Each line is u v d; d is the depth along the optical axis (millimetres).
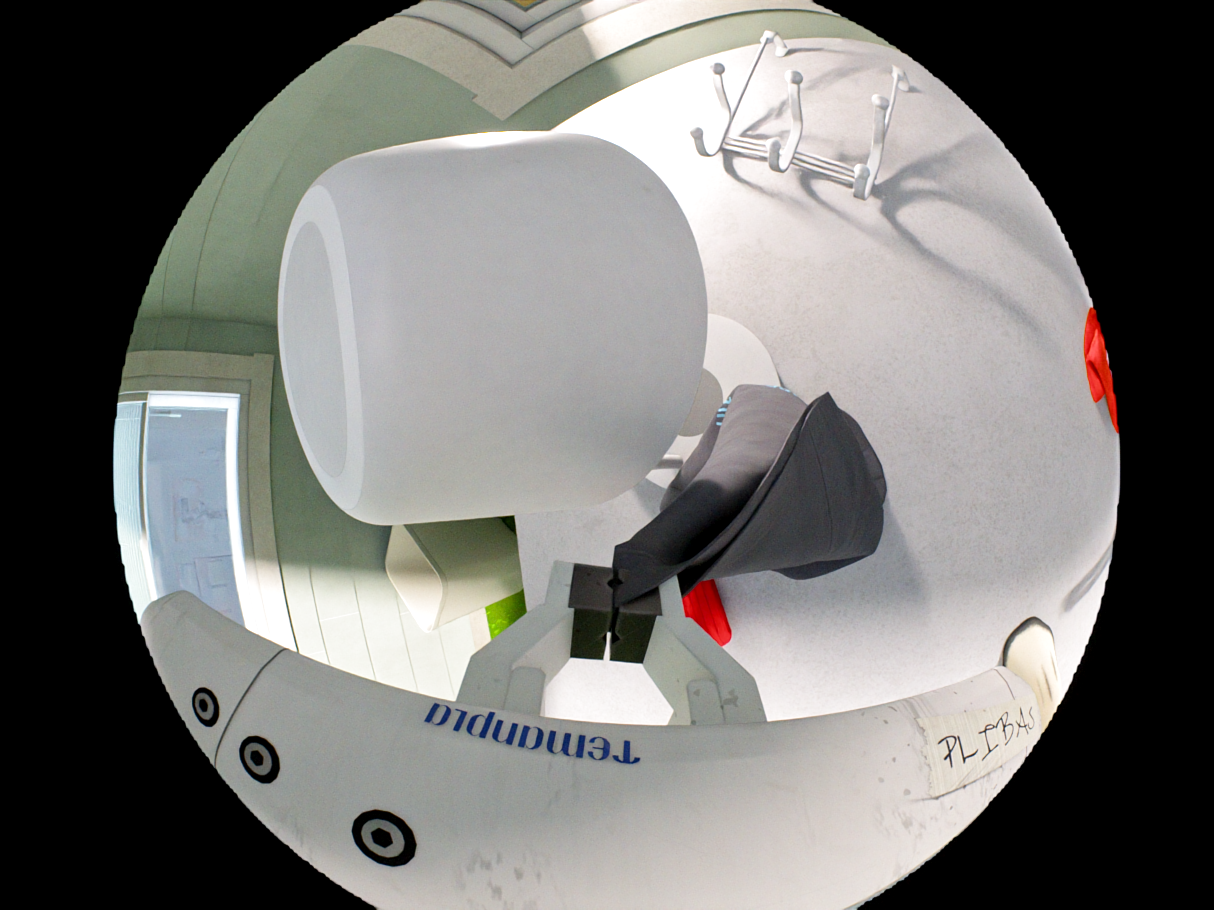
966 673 244
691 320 129
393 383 79
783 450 163
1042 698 132
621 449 141
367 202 67
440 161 80
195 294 640
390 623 1353
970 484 259
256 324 989
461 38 327
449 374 86
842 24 228
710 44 411
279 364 1089
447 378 86
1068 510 189
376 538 1380
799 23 292
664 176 414
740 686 61
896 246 283
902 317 288
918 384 285
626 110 441
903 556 293
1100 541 144
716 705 57
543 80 481
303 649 1016
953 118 190
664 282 118
